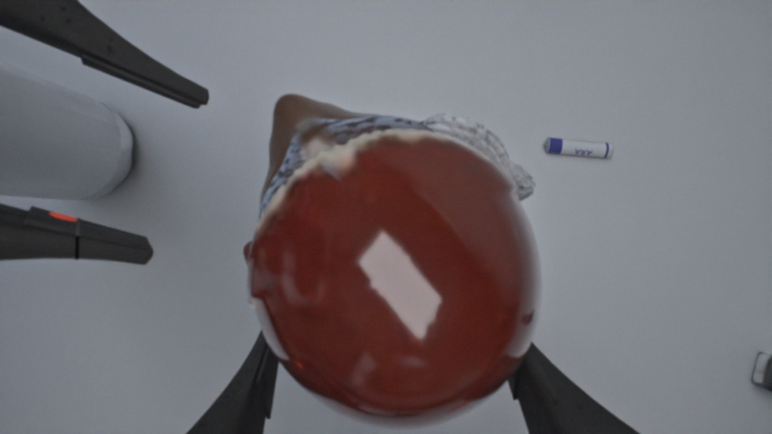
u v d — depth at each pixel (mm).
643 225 312
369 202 57
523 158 316
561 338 312
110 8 331
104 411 324
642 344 310
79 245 94
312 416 318
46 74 332
